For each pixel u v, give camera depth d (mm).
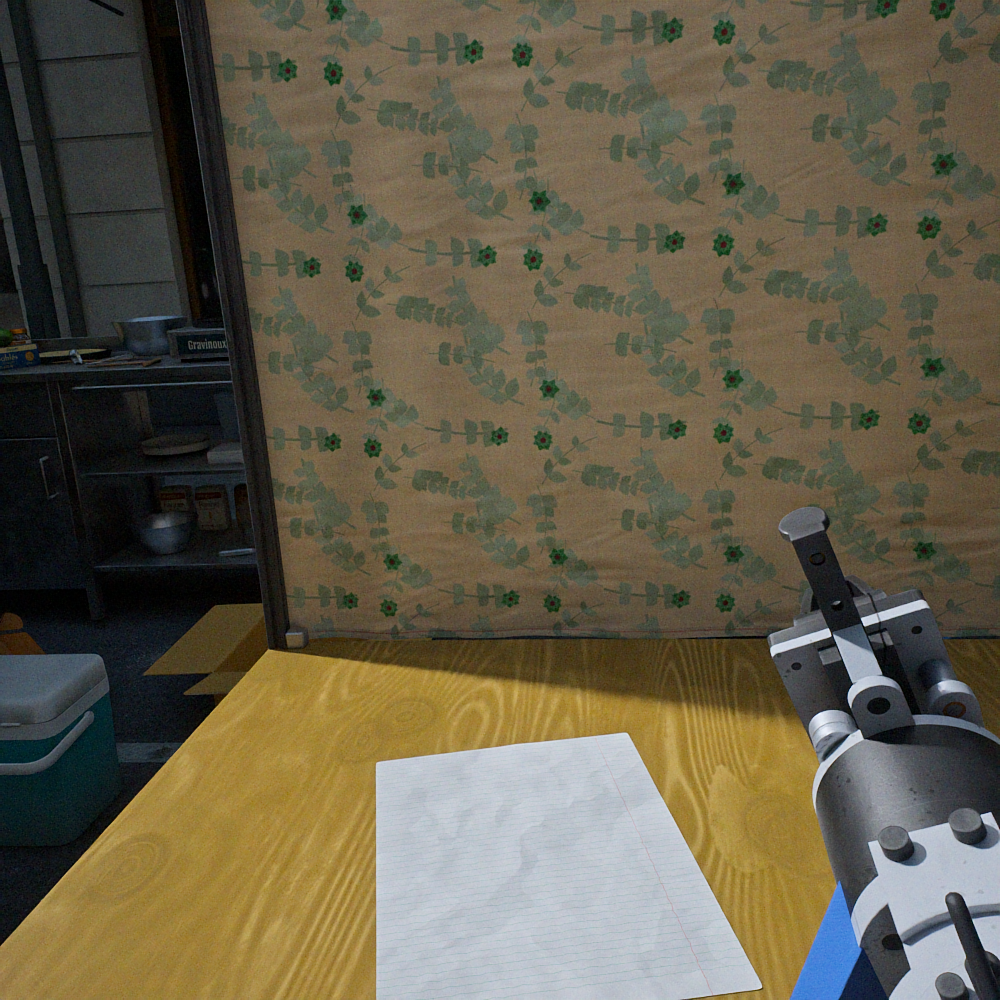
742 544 1005
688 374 965
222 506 3769
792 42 886
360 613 1085
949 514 966
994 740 281
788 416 965
